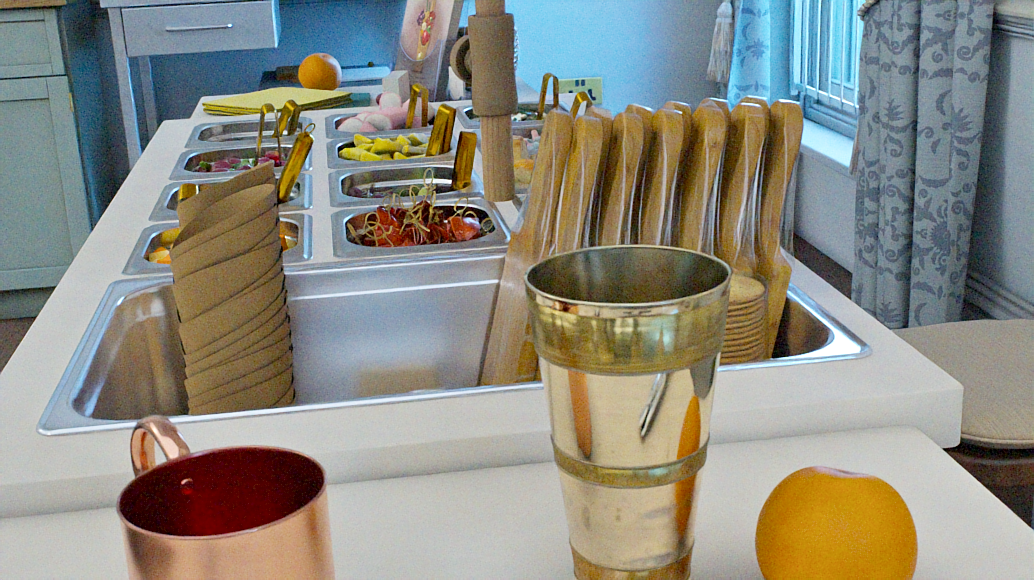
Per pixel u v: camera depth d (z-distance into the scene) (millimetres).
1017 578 610
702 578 622
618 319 524
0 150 3459
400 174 1467
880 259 2892
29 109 3439
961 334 1767
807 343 928
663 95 4199
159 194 1398
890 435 768
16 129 3450
